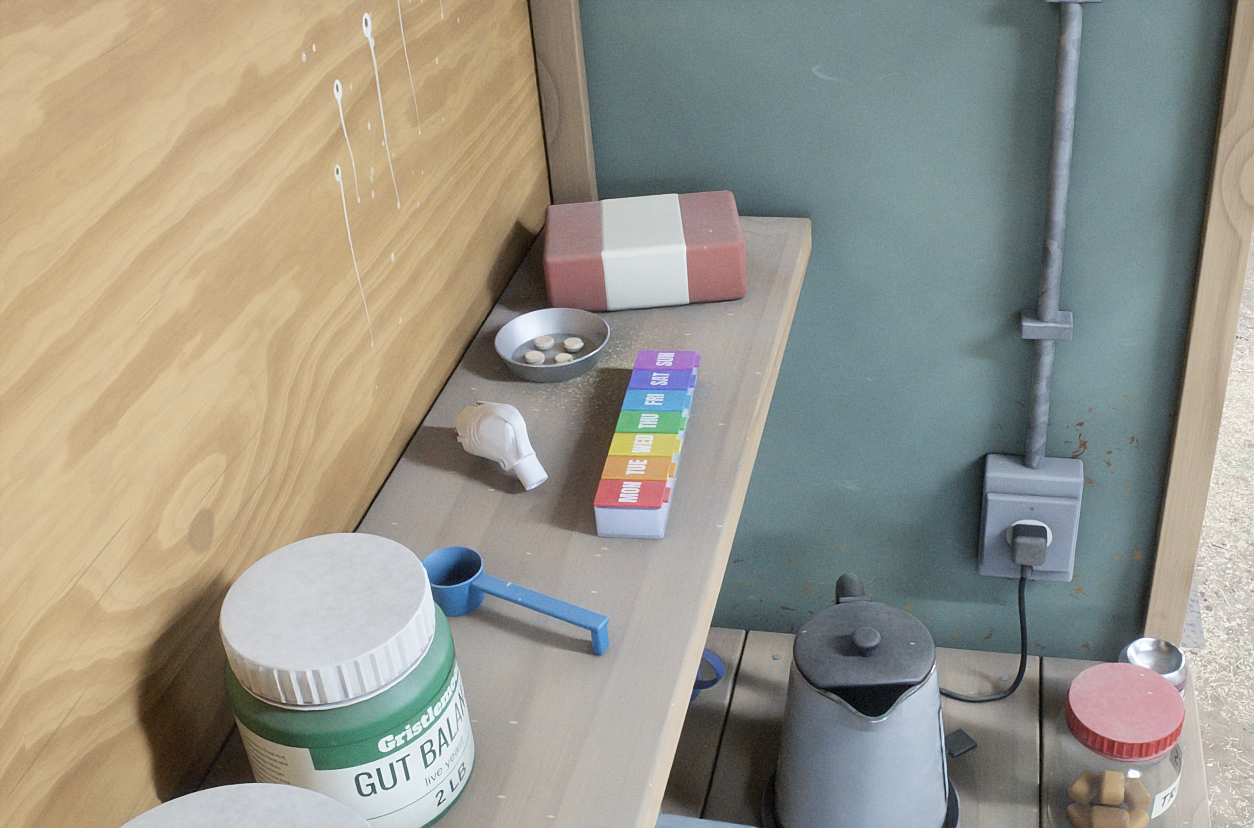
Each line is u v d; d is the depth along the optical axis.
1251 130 1.097
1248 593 2.819
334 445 0.873
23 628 0.585
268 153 0.768
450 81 1.024
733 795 1.340
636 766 0.717
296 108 0.797
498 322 1.116
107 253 0.629
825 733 1.166
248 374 0.763
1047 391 1.265
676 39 1.188
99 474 0.633
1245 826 2.340
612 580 0.842
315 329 0.838
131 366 0.654
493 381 1.042
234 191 0.736
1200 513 1.301
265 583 0.673
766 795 1.309
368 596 0.659
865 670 1.154
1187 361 1.220
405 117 0.949
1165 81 1.112
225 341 0.737
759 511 1.442
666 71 1.206
